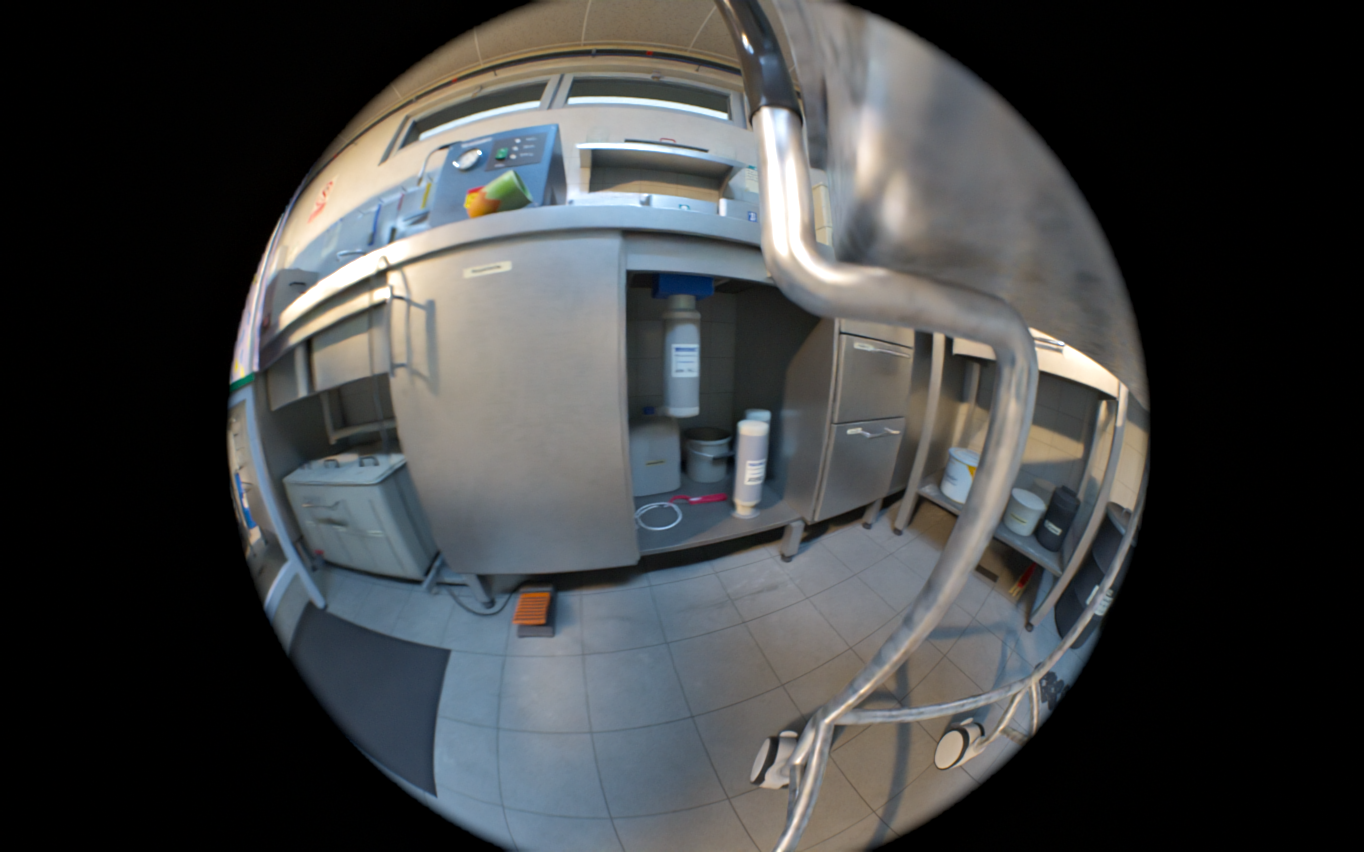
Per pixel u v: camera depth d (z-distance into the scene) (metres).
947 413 0.904
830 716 0.163
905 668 0.356
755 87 0.064
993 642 0.282
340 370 0.293
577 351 0.432
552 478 0.478
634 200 0.572
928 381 0.785
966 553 0.092
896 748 0.173
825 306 0.099
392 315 0.267
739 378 1.109
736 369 1.127
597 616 0.592
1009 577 0.449
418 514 0.543
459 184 0.303
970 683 0.220
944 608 0.100
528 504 0.476
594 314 0.423
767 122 0.074
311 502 0.275
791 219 0.089
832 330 0.600
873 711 0.161
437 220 0.317
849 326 0.581
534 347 0.407
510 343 0.392
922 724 0.197
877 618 0.526
